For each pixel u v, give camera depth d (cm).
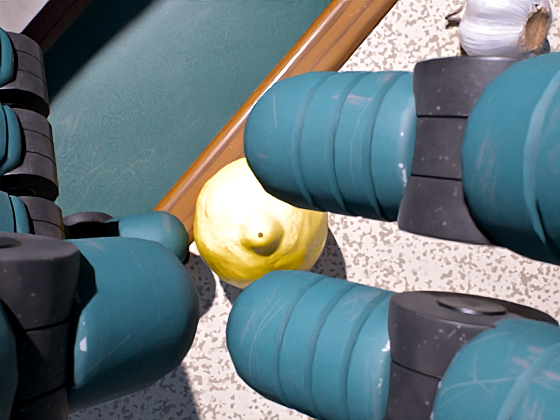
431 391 9.9
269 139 12.0
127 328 11.7
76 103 62.2
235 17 63.3
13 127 23.6
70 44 62.3
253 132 12.3
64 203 62.5
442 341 9.8
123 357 11.7
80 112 62.3
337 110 11.2
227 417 38.2
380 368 10.6
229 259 30.7
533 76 8.6
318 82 11.9
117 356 11.6
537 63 8.9
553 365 8.4
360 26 38.0
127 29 62.4
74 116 62.2
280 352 11.7
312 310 11.7
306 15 64.1
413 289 39.1
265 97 12.4
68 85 62.1
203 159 37.5
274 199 30.2
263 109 12.2
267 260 30.2
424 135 10.1
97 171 62.6
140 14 62.4
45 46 68.6
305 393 11.5
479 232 9.5
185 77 63.1
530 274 39.8
